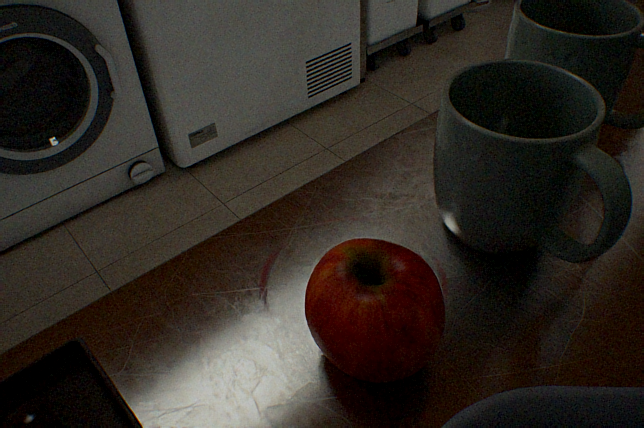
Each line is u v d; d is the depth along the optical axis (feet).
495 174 0.920
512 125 1.146
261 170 6.110
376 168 1.311
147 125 5.619
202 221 5.553
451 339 0.959
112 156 5.538
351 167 1.318
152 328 1.002
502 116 1.138
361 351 0.791
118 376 0.932
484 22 8.599
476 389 0.887
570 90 1.020
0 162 4.679
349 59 6.743
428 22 7.698
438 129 1.007
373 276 0.821
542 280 1.044
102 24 4.804
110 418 0.862
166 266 1.112
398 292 0.793
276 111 6.407
